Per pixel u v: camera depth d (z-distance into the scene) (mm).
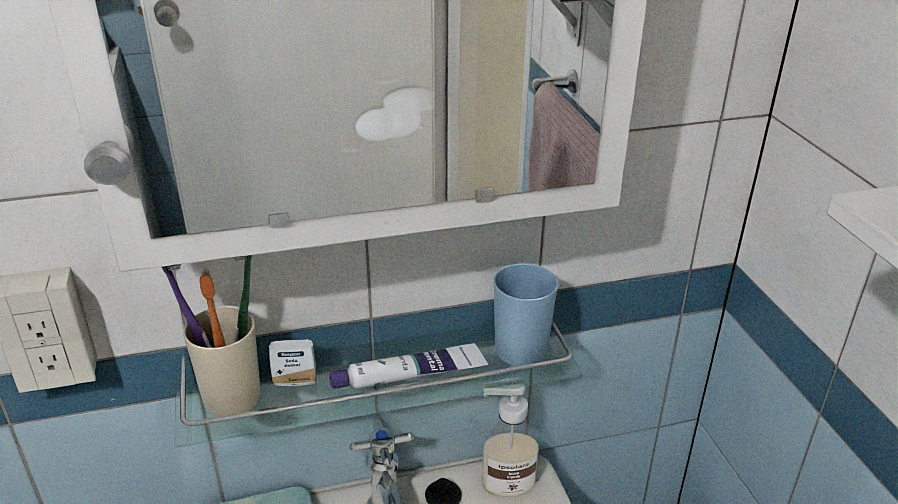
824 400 907
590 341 1053
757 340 1016
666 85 875
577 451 1165
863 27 773
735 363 1072
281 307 906
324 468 1058
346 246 885
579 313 1022
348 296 921
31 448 926
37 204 775
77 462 953
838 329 867
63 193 777
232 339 873
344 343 956
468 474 1097
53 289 782
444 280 942
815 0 832
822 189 861
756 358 1023
